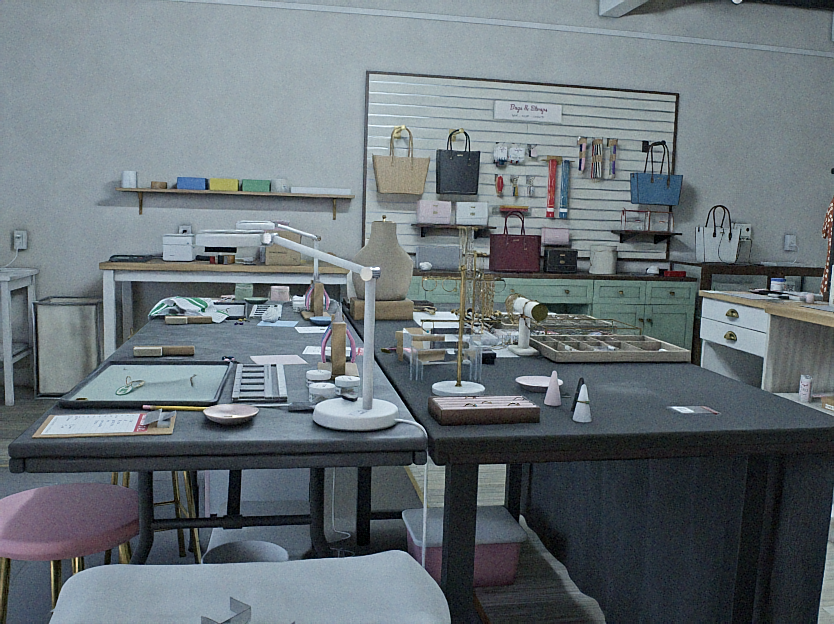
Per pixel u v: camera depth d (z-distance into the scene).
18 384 5.206
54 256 5.155
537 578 2.658
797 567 1.456
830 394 3.430
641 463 2.119
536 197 5.715
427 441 1.169
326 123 5.376
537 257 5.471
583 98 5.673
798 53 5.959
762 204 6.067
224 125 5.253
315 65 5.314
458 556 1.371
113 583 1.018
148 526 1.292
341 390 1.458
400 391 1.493
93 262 5.206
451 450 1.173
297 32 5.264
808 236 6.179
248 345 1.911
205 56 5.174
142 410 1.261
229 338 2.005
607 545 2.308
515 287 5.318
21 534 1.341
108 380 1.451
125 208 5.201
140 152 5.175
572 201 5.755
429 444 1.208
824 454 1.390
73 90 5.047
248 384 1.456
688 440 1.246
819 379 3.462
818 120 6.069
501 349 1.979
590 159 5.741
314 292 2.386
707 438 1.252
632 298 5.480
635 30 5.700
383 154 5.457
